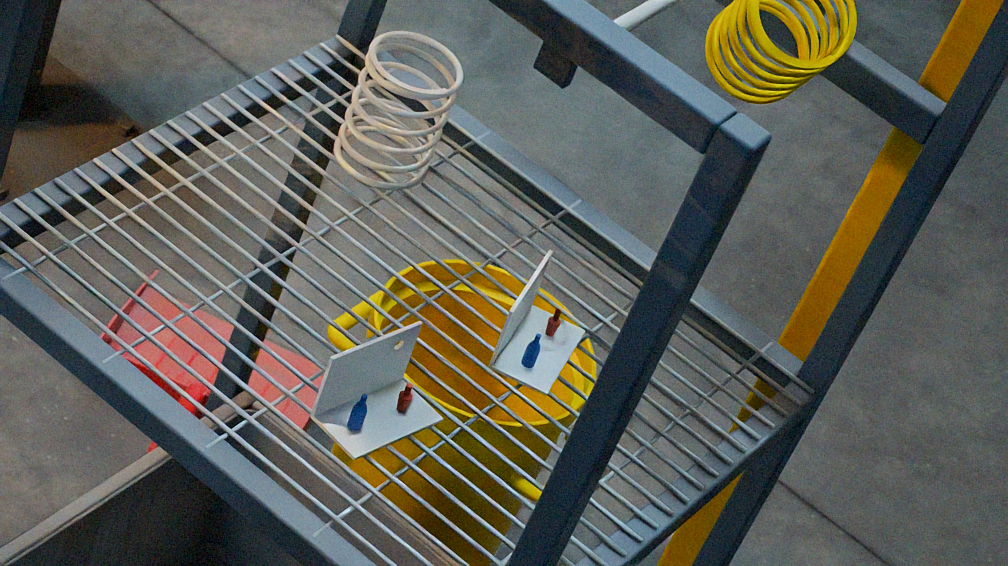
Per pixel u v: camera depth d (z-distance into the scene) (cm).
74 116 311.8
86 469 271.1
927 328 337.8
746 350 209.5
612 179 339.7
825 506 304.9
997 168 372.3
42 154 304.7
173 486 237.3
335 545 177.6
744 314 327.4
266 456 242.9
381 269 310.8
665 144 349.6
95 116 313.1
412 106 220.4
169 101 321.6
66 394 278.2
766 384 224.0
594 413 156.9
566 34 146.7
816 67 178.6
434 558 235.3
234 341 245.4
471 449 246.2
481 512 253.6
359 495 237.9
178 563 247.8
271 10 343.1
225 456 180.5
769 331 326.4
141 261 298.0
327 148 229.8
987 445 323.6
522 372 196.0
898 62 385.2
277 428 240.8
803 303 218.2
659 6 157.1
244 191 313.4
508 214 326.9
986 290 348.6
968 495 315.1
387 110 202.5
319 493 240.7
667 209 338.7
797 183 352.9
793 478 306.8
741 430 200.7
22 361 279.8
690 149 350.6
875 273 199.1
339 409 186.6
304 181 205.4
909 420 322.2
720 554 219.9
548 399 261.0
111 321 281.9
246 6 341.9
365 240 313.9
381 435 185.8
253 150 319.8
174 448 181.5
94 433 275.3
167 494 237.2
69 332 184.6
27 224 192.1
